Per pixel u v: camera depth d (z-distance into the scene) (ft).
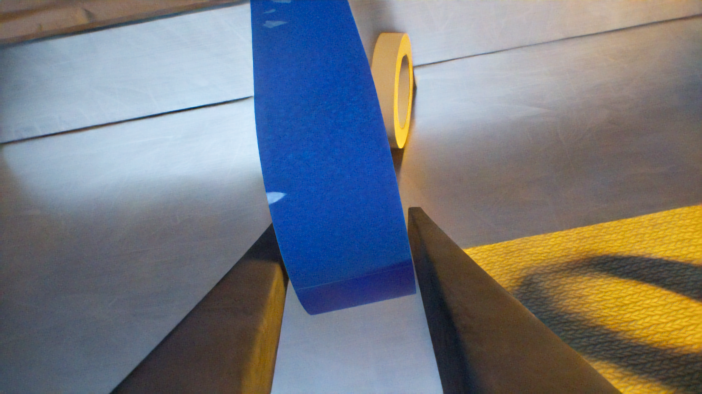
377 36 1.558
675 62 1.510
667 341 0.922
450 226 1.183
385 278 0.418
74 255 1.265
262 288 0.360
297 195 0.382
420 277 0.420
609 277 1.028
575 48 1.625
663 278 1.011
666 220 1.107
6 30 1.636
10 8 1.589
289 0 0.539
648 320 0.954
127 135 1.595
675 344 0.916
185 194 1.371
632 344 0.926
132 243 1.269
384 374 0.955
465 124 1.430
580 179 1.234
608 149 1.293
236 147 1.485
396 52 1.194
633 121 1.354
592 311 0.981
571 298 1.006
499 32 1.608
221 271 1.173
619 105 1.406
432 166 1.329
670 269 1.023
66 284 1.203
